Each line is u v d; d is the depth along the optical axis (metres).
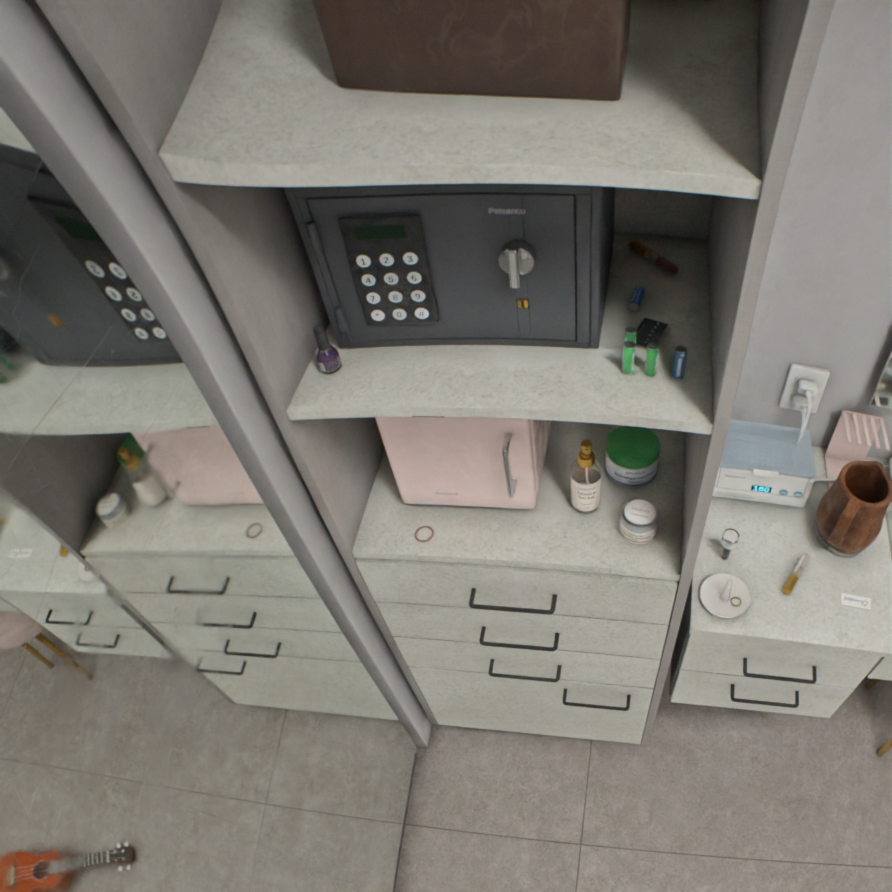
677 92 0.544
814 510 1.365
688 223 0.930
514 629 1.350
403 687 1.688
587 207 0.638
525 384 0.822
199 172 0.519
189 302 0.615
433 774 1.966
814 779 1.952
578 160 0.499
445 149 0.510
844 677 1.381
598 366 0.834
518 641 1.397
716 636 1.281
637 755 1.982
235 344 0.718
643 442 1.140
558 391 0.817
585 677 1.526
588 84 0.528
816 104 0.777
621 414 0.802
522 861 1.881
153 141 0.508
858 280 1.005
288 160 0.509
